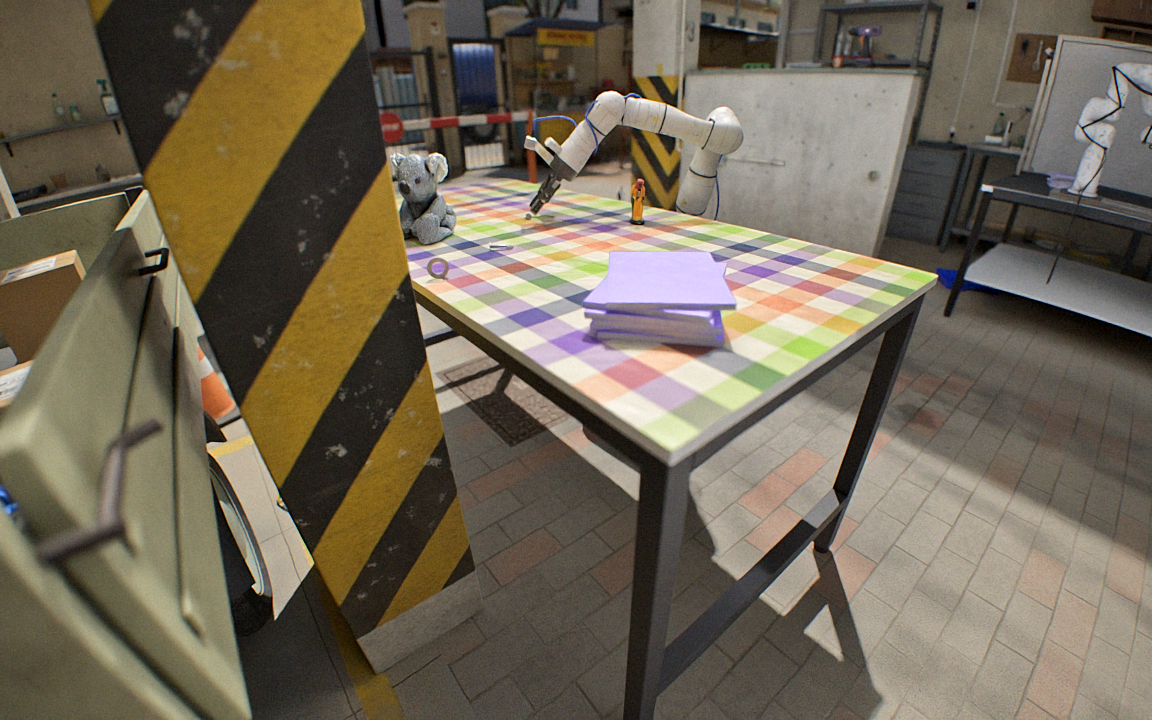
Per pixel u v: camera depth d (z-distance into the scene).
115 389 0.395
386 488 0.817
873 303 0.730
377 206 0.627
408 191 1.050
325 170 0.570
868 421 1.006
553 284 0.829
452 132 7.160
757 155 3.289
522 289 0.812
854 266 0.885
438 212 1.102
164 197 0.476
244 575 0.830
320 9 0.495
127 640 0.443
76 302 0.402
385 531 0.852
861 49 3.906
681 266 0.725
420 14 6.189
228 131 0.490
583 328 0.673
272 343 0.611
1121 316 1.952
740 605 0.883
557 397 0.606
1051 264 2.601
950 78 3.467
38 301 0.834
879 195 2.748
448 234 1.131
